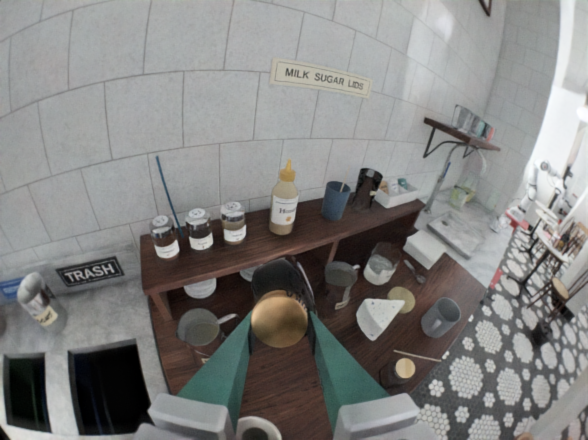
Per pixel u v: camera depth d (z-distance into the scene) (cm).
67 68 17.1
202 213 40.7
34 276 23.4
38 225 24.8
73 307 32.4
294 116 50.4
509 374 99.9
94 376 34.3
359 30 43.8
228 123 42.9
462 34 62.0
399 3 42.4
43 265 27.1
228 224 46.4
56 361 19.6
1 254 17.0
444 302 48.4
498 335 135.5
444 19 52.8
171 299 45.6
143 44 24.3
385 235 82.1
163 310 38.7
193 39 28.9
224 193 51.8
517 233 315.4
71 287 34.7
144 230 44.0
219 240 48.1
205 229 43.8
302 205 65.6
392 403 5.2
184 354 35.7
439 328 43.5
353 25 42.2
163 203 43.9
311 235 55.1
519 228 337.7
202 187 47.7
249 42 34.7
